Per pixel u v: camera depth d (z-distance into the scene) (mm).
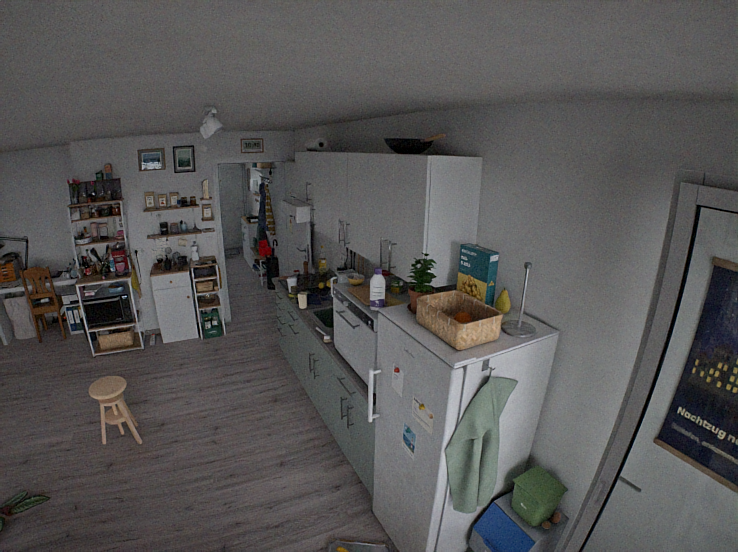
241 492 2327
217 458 2608
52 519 1864
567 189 1442
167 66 875
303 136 4258
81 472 2268
